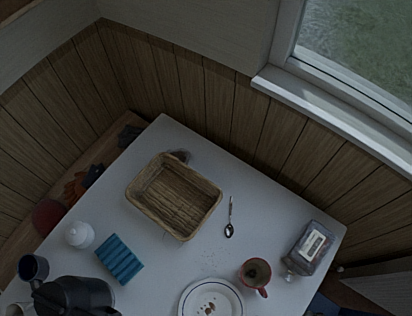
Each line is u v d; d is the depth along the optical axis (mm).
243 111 801
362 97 565
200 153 863
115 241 686
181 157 856
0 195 861
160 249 712
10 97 711
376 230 796
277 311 619
